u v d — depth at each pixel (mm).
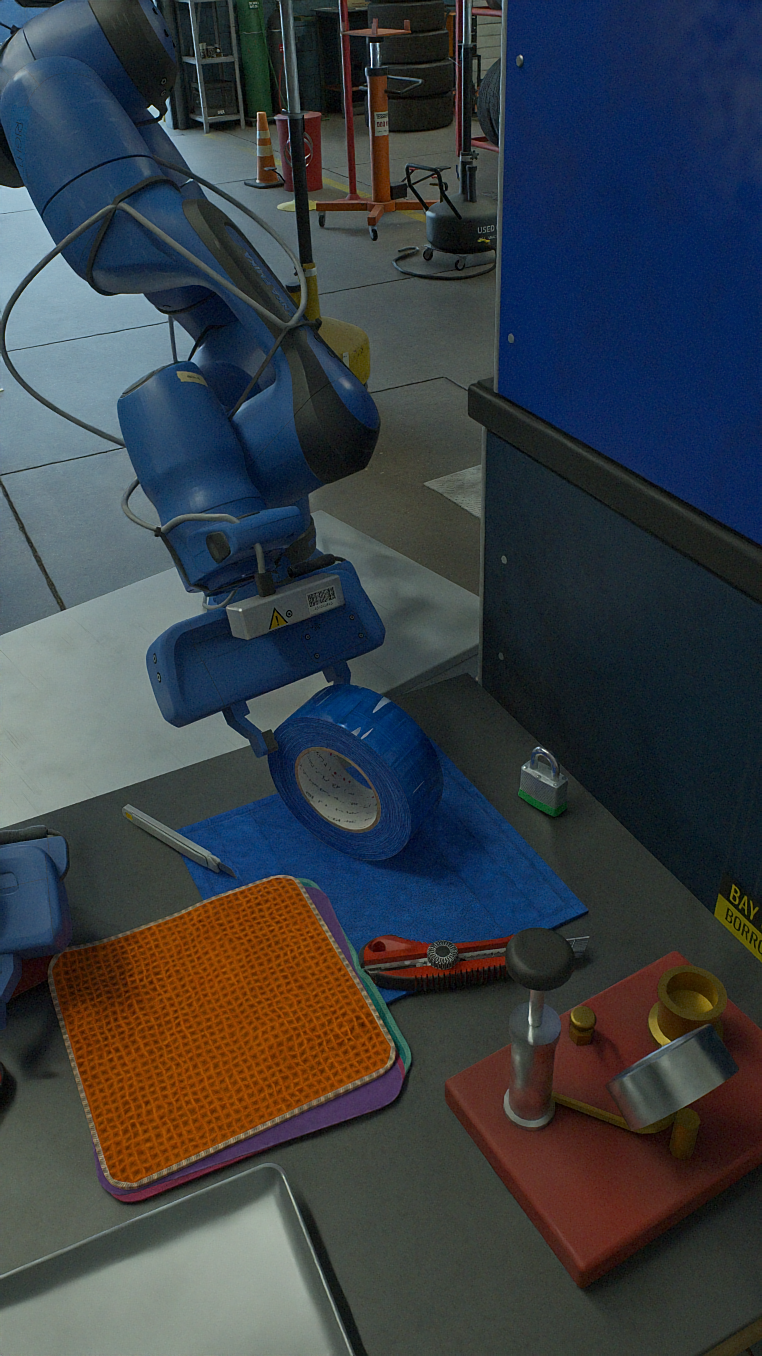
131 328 4987
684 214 728
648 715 946
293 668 854
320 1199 649
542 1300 597
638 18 713
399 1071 713
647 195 755
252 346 1110
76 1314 597
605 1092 667
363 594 899
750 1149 633
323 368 875
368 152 8492
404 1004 763
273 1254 619
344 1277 611
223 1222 636
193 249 866
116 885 870
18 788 1133
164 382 836
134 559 3148
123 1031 744
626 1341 578
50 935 721
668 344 780
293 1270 612
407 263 5717
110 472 3663
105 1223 643
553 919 816
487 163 7912
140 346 4761
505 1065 685
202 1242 627
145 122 1001
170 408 831
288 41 3360
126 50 922
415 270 5597
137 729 1208
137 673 1300
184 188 1069
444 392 4147
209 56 9356
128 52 923
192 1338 584
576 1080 674
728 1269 606
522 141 867
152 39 928
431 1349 579
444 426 3871
